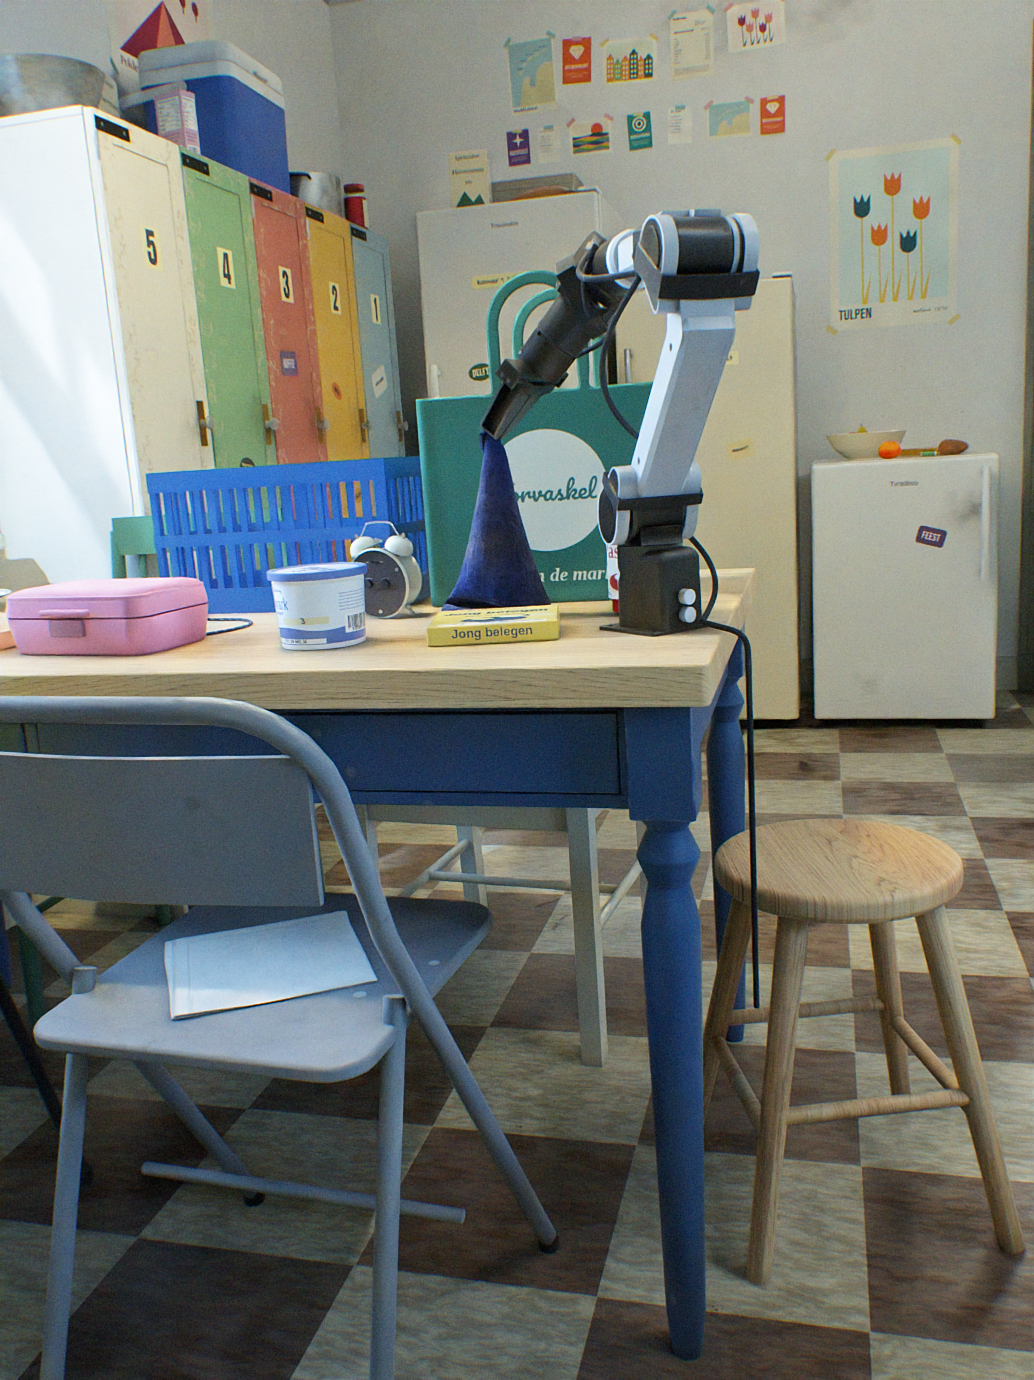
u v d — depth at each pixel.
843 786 3.186
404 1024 1.058
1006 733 3.618
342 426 3.360
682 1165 1.177
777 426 3.622
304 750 0.873
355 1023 1.059
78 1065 1.151
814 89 3.967
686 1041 1.148
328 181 3.526
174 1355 1.286
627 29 4.076
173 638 1.332
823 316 4.110
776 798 3.120
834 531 3.645
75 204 2.263
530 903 2.506
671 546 1.221
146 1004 1.125
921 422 4.102
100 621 1.296
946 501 3.543
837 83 3.945
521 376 1.271
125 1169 1.638
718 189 4.110
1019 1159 1.531
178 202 2.508
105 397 2.334
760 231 4.104
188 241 2.546
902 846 1.437
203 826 0.907
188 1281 1.403
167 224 2.470
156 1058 1.037
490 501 1.365
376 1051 1.013
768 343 3.578
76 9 2.849
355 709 1.178
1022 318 3.952
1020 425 4.023
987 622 3.586
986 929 2.231
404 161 4.367
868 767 3.350
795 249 4.088
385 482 1.525
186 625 1.350
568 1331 1.284
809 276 4.094
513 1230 1.456
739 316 3.583
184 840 0.912
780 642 3.760
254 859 0.904
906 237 3.990
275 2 3.894
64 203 2.269
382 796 1.191
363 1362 1.259
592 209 3.608
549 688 1.079
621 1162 1.580
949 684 3.654
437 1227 1.471
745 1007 1.873
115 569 2.359
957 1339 1.237
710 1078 1.599
